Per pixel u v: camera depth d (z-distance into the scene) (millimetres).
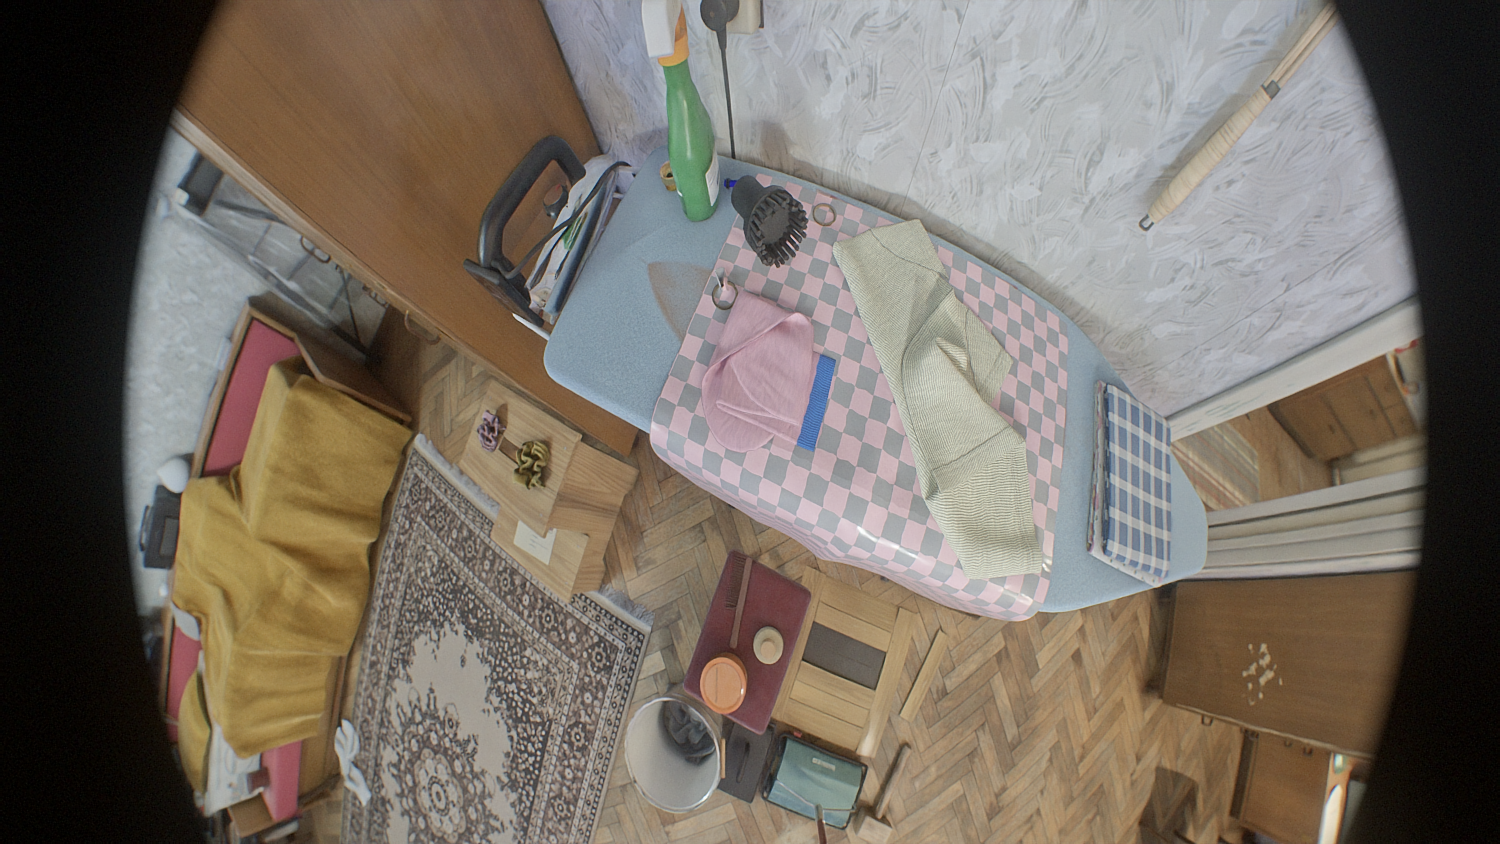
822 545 388
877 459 333
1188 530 307
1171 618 916
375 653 999
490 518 1157
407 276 298
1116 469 308
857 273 369
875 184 443
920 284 372
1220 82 127
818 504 331
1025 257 410
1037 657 1022
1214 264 233
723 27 281
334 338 1098
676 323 378
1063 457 337
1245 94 116
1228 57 111
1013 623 1057
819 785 901
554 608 1086
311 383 729
